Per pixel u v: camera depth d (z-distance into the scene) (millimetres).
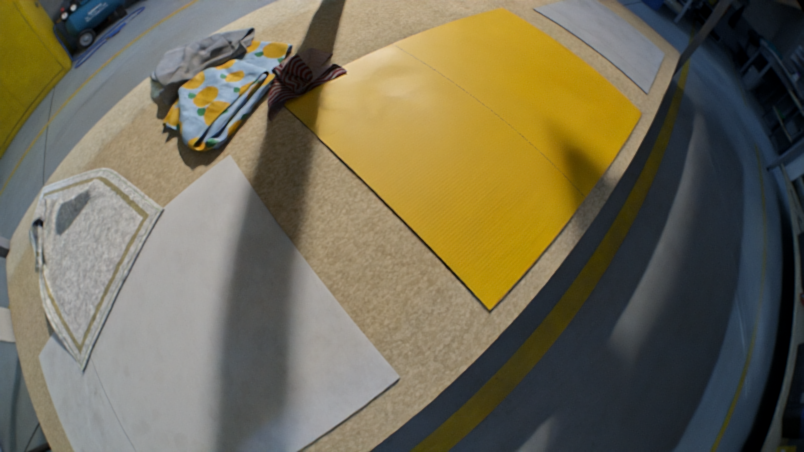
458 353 329
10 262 352
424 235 365
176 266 353
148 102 455
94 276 342
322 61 459
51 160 656
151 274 349
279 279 349
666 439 417
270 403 308
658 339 494
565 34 534
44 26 519
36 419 391
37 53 572
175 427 292
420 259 360
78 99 755
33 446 354
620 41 562
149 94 463
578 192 387
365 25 502
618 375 477
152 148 416
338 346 328
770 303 495
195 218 372
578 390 473
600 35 555
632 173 620
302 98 431
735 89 1069
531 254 359
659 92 502
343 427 305
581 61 494
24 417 381
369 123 414
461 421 465
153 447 279
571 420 456
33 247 359
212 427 296
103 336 320
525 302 345
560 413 462
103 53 865
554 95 447
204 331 330
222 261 355
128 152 417
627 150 423
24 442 347
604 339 500
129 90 722
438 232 366
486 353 499
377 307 344
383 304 345
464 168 393
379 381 318
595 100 453
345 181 390
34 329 314
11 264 351
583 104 446
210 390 309
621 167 410
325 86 438
